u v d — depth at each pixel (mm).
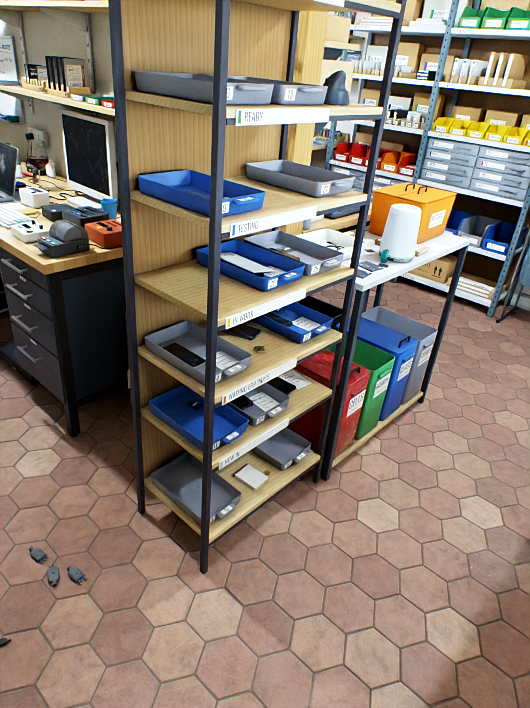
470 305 3764
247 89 1027
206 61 1317
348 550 1781
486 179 3345
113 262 1976
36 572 1616
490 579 1723
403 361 2184
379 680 1411
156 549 1724
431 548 1816
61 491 1913
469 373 2904
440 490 2072
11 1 2202
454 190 3490
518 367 3008
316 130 1885
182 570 1662
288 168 1623
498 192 3320
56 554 1681
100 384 2177
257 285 1381
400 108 3841
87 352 2061
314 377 1963
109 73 2296
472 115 3476
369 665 1445
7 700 1299
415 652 1487
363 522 1896
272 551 1753
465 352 3120
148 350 1514
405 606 1612
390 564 1748
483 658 1488
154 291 1359
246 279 1401
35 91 2391
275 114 1080
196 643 1461
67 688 1334
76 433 2173
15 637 1436
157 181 1314
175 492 1748
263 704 1339
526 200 3203
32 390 2451
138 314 1483
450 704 1372
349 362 1785
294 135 1720
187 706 1319
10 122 2934
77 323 1973
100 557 1681
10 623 1470
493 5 3232
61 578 1605
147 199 1251
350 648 1482
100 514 1834
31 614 1497
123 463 2071
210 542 1607
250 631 1504
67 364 2001
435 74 3468
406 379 2333
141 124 1252
